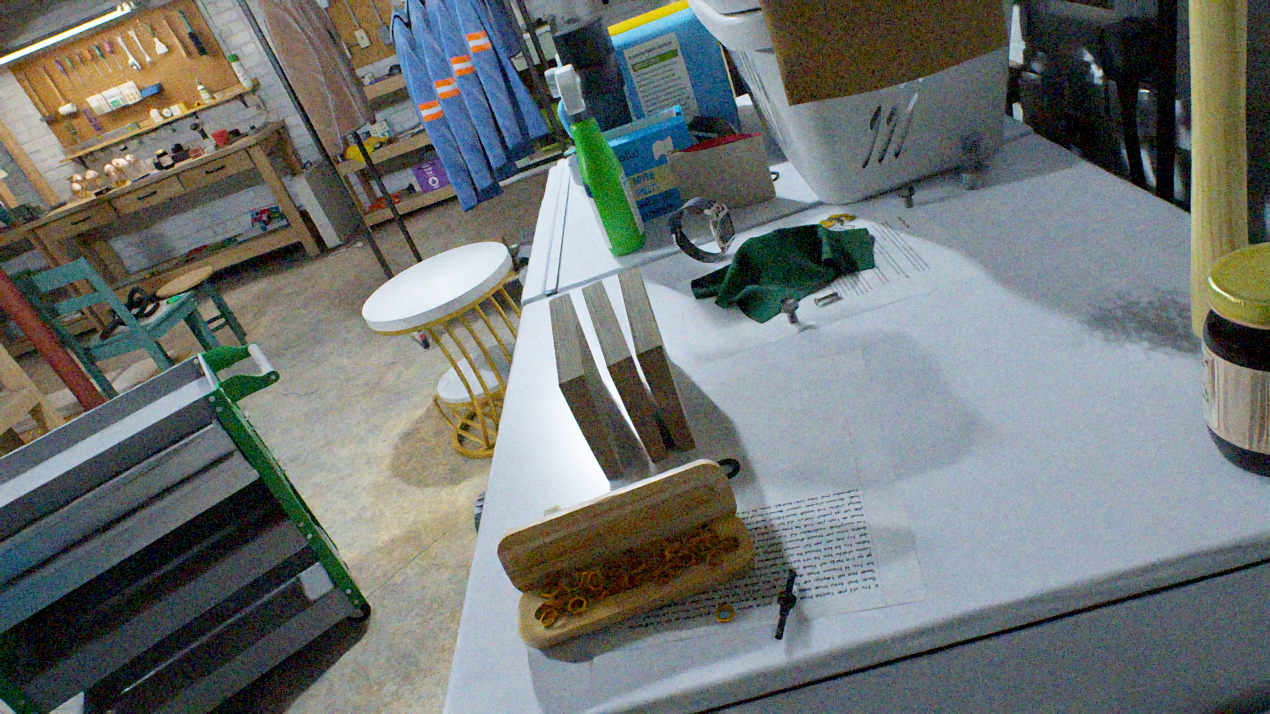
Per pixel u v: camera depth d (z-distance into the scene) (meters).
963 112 0.969
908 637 0.486
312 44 3.245
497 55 3.185
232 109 5.896
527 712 0.529
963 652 0.490
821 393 0.716
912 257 0.867
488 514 0.730
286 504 2.009
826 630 0.505
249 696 2.138
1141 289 0.689
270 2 3.049
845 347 0.765
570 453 0.769
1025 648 0.491
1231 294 0.451
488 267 2.567
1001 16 0.867
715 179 1.130
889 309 0.796
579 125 1.090
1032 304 0.723
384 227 5.930
